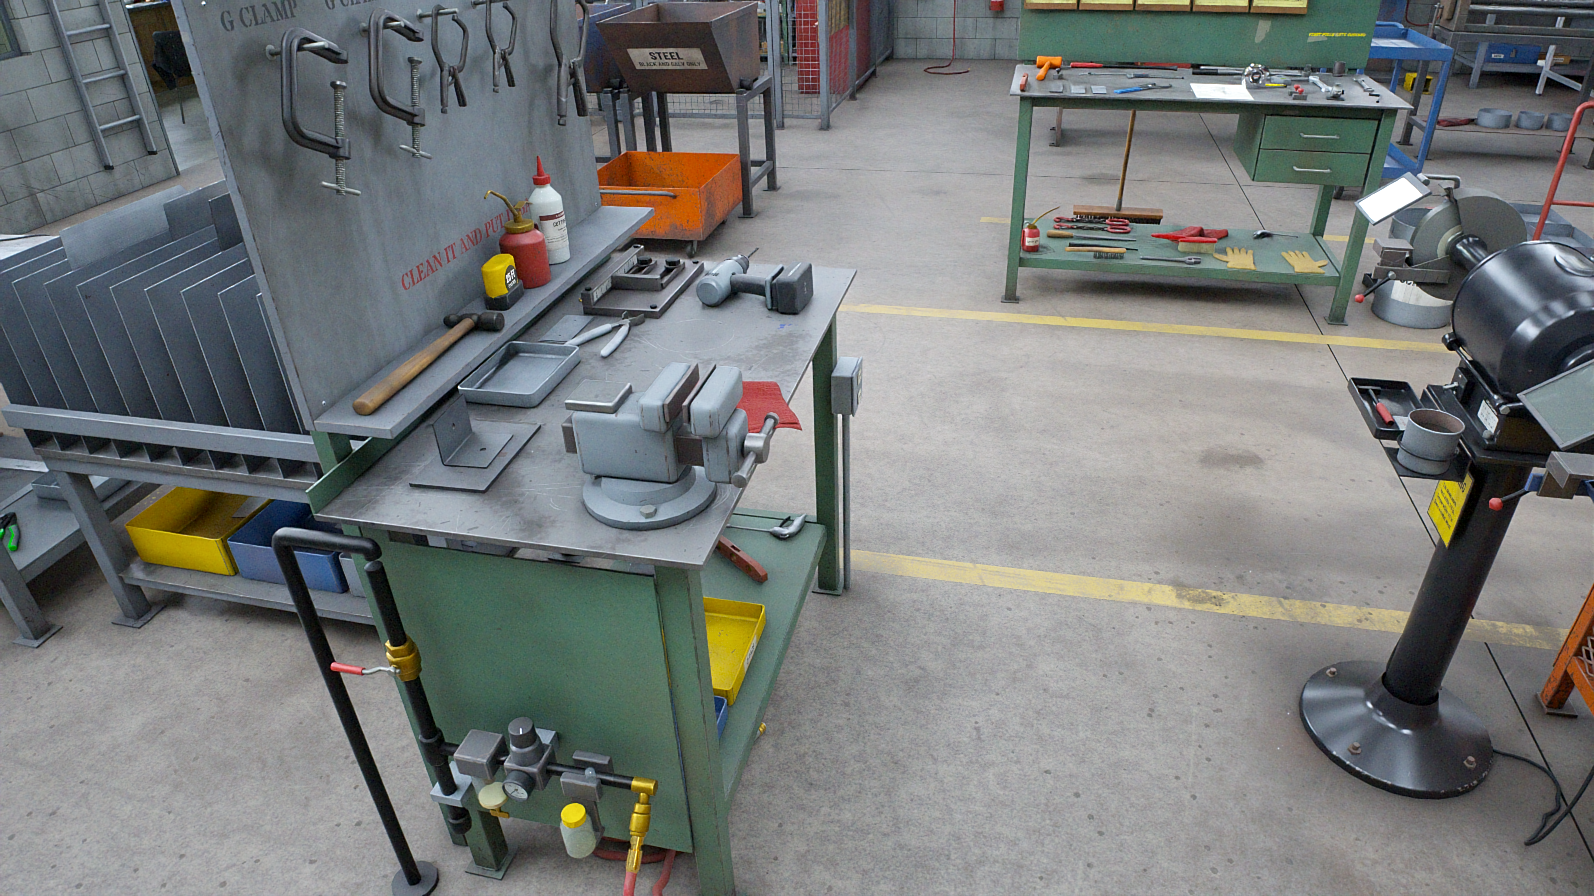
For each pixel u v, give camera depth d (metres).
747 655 2.018
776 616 2.181
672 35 4.774
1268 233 4.343
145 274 2.020
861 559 2.710
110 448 2.254
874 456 3.184
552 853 1.912
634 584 1.369
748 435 1.331
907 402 3.498
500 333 1.606
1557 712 2.105
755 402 1.640
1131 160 6.291
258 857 1.913
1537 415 1.246
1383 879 1.786
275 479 2.115
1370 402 1.895
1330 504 2.860
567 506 1.402
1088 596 2.539
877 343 3.941
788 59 9.907
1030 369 3.696
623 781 1.506
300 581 1.458
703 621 1.438
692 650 1.419
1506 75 8.797
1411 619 1.951
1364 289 4.297
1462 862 1.806
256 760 2.135
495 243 1.794
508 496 1.430
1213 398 3.452
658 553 1.298
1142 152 6.464
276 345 1.922
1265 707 2.178
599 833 1.552
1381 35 5.595
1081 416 3.369
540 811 1.718
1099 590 2.558
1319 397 3.435
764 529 2.449
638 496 1.349
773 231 5.223
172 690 2.332
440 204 1.612
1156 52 4.208
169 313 1.984
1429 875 1.787
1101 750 2.093
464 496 1.434
